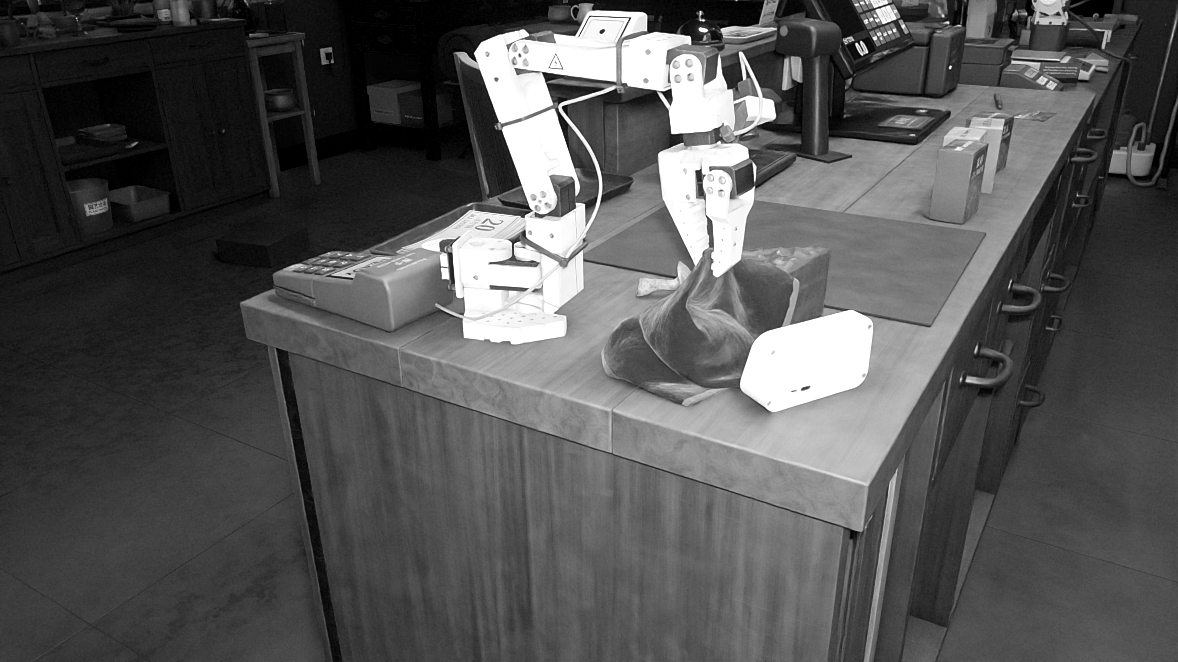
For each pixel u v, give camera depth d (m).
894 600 1.037
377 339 0.806
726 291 0.758
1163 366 2.659
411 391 0.816
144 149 3.739
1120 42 2.703
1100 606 1.758
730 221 0.685
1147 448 2.262
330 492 0.946
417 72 5.622
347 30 5.025
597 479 0.733
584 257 0.979
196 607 1.801
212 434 2.406
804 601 0.666
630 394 0.708
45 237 3.471
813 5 1.358
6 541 2.005
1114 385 2.560
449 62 4.771
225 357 2.827
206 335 2.979
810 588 0.659
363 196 4.427
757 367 0.666
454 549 0.869
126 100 3.856
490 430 0.779
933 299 0.857
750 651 0.713
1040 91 1.810
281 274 0.880
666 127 1.353
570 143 1.279
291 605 1.802
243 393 2.610
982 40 1.965
